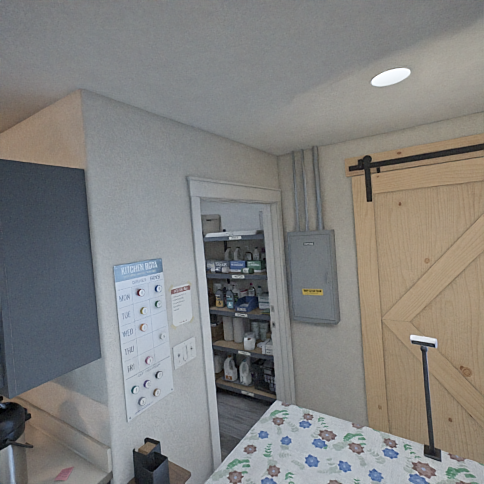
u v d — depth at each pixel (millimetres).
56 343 1061
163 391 1408
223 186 1883
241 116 1598
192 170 1675
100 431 1238
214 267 3280
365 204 2190
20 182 994
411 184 2024
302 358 2594
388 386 2202
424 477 1131
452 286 1952
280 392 2621
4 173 959
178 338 1519
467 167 1857
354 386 2367
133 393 1254
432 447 1224
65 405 1386
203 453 1628
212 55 1010
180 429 1497
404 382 2143
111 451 1202
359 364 2335
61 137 1258
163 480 1147
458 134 1912
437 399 2041
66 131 1233
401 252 2099
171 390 1450
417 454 1236
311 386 2565
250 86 1259
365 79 1277
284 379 2591
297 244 2445
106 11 780
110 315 1211
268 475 1182
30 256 1007
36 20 797
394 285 2137
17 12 767
